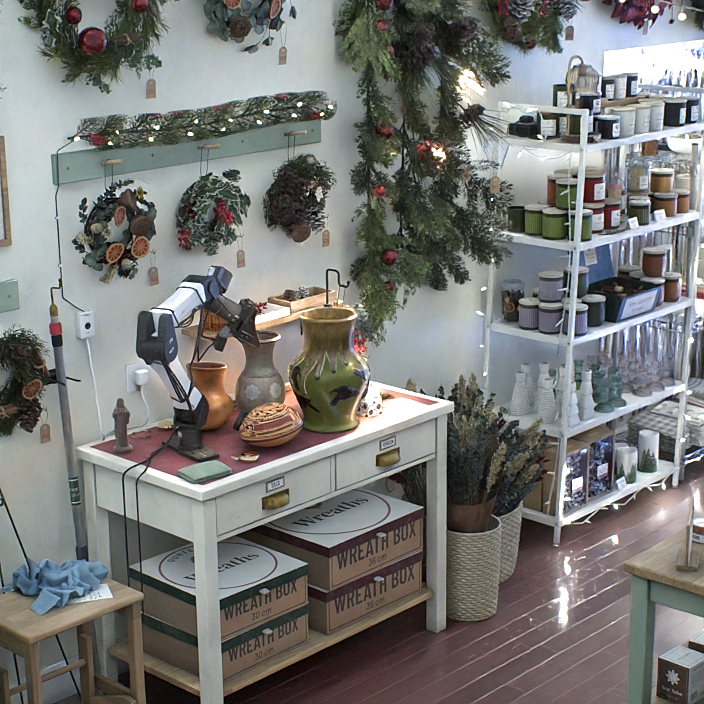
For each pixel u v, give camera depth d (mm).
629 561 3403
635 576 3405
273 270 4844
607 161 6043
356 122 4810
